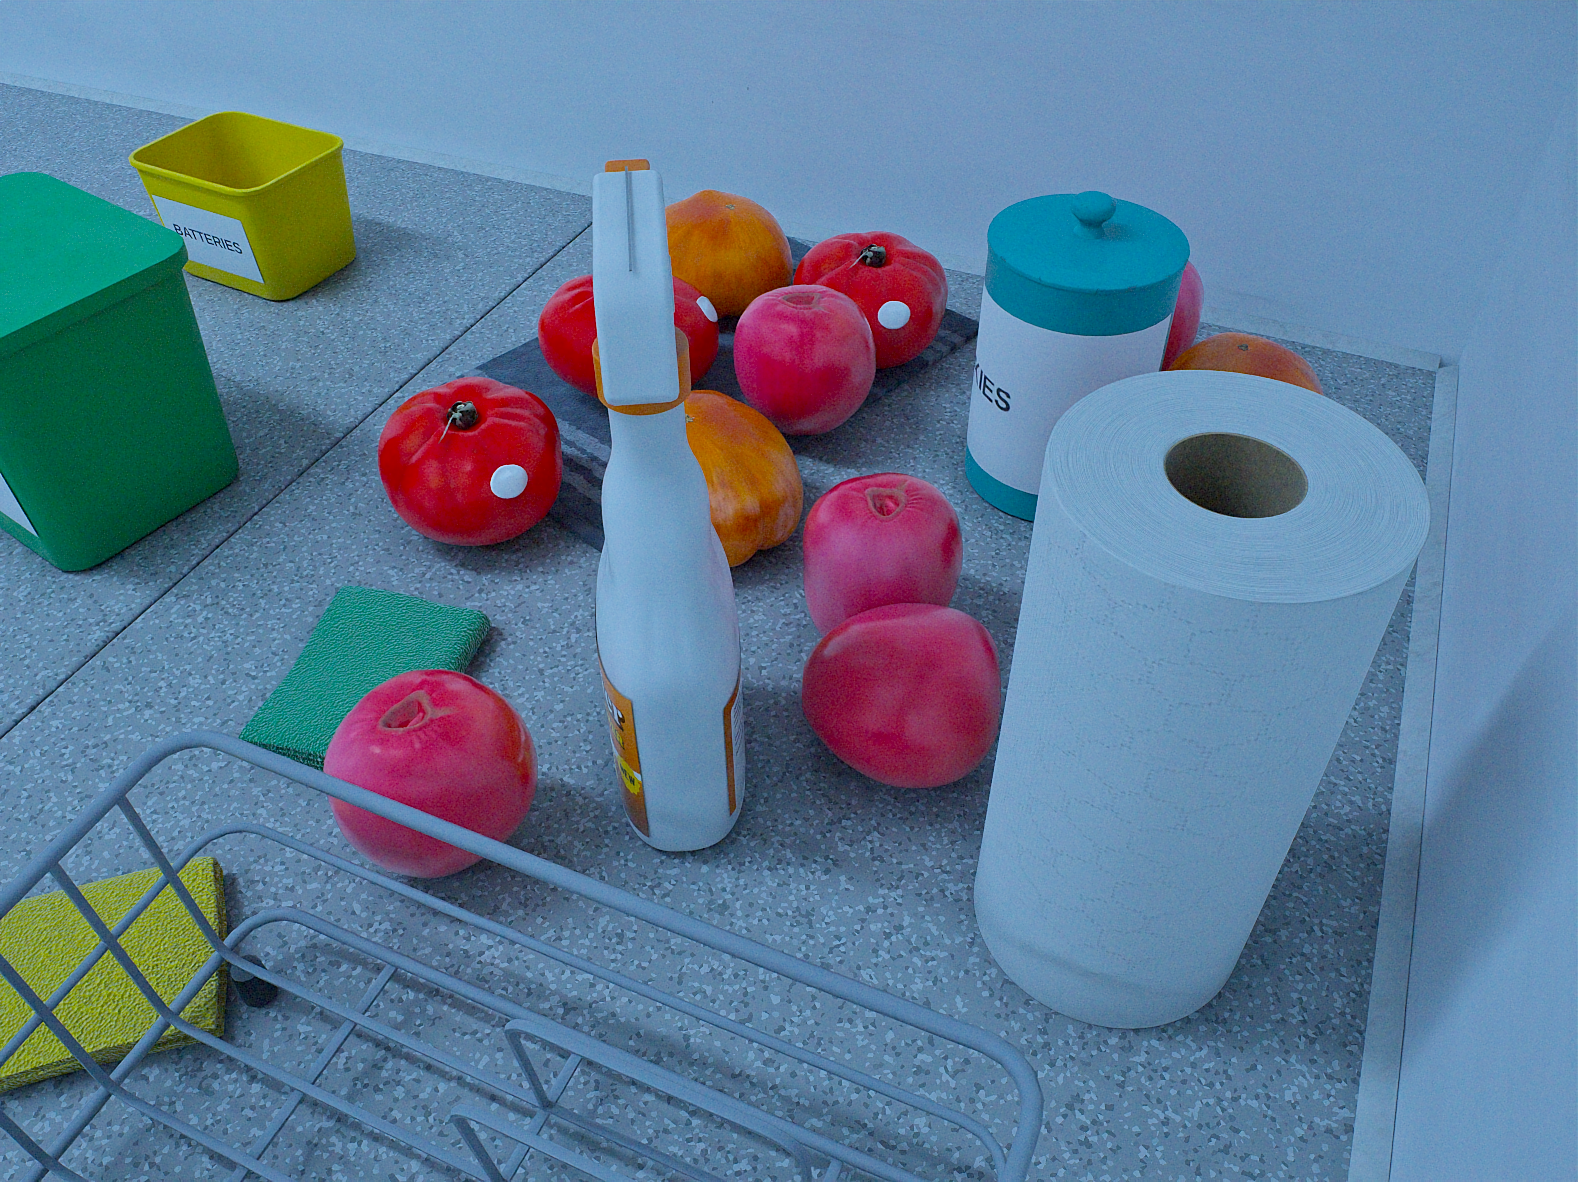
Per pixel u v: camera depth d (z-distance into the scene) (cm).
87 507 66.5
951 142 87.2
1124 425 38.9
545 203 100.3
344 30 102.0
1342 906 52.7
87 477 65.7
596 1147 45.5
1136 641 35.7
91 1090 47.0
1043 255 62.4
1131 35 77.9
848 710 53.4
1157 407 39.6
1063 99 82.1
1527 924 37.7
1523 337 63.6
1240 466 39.2
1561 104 70.6
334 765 48.6
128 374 65.1
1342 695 37.1
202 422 70.2
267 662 63.4
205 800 57.1
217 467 72.4
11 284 61.8
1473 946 42.5
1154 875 41.7
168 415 68.2
